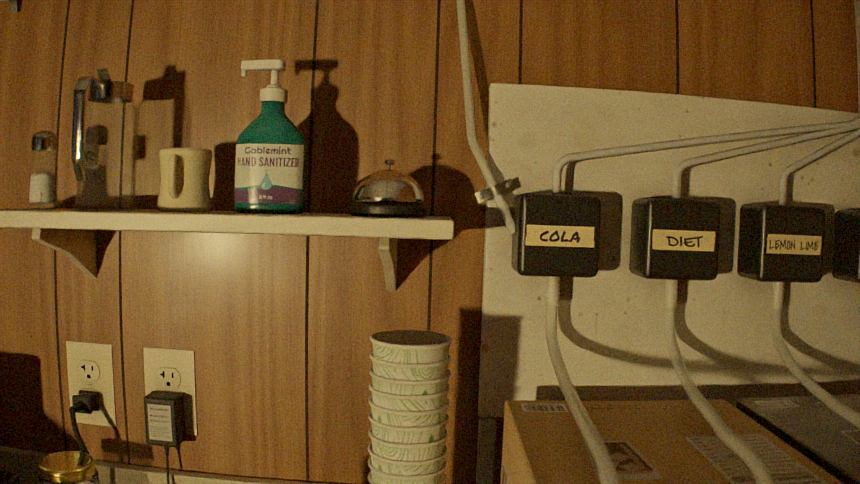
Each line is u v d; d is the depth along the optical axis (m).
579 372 0.822
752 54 0.838
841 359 0.822
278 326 0.861
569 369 0.822
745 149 0.770
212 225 0.673
